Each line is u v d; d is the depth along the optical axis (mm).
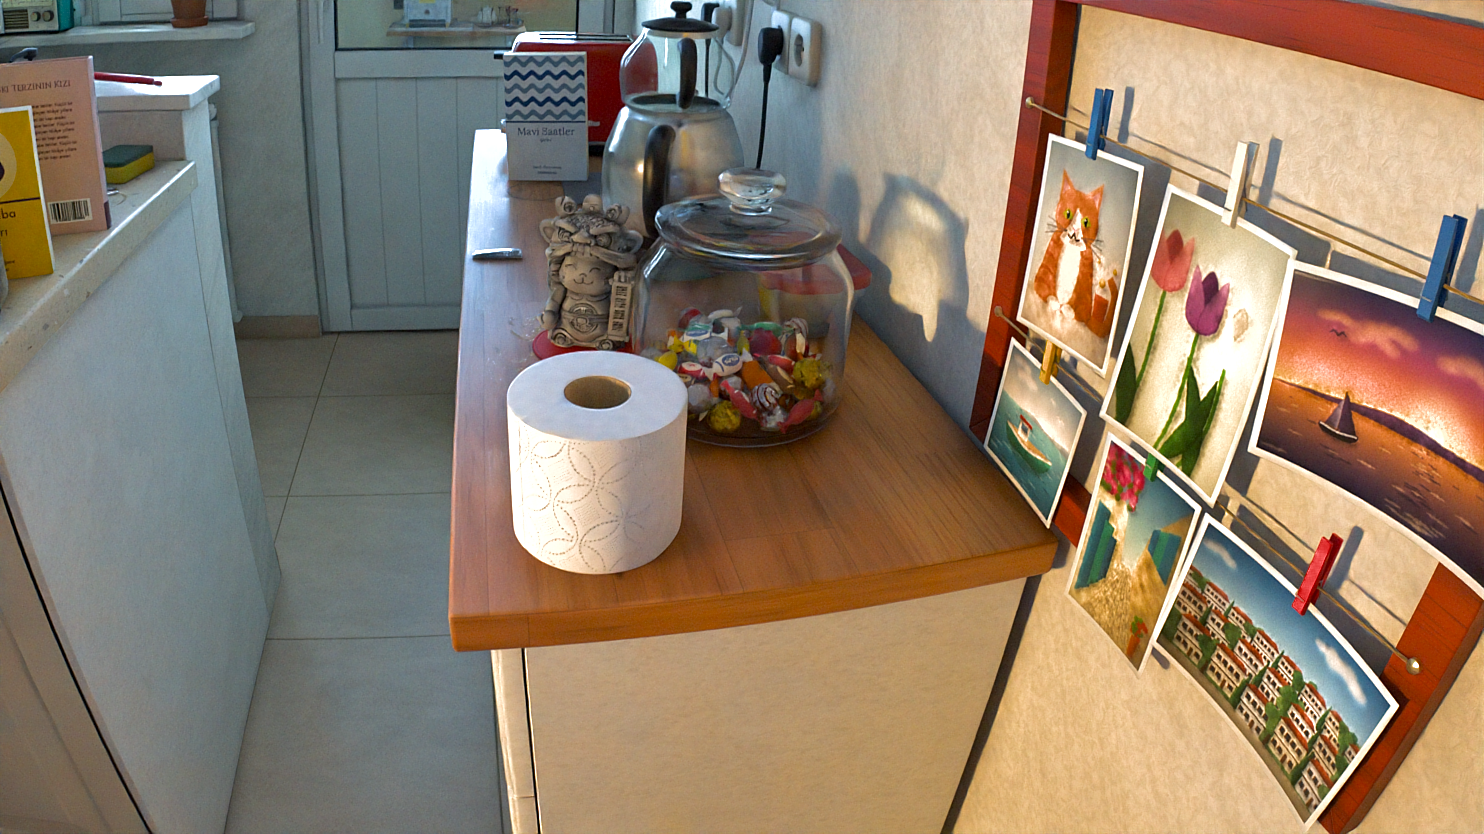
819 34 1069
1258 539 417
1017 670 642
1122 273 506
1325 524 373
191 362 1201
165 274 1112
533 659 531
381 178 2543
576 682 545
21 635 708
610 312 800
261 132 2381
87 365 851
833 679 598
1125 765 502
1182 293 453
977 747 692
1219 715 428
